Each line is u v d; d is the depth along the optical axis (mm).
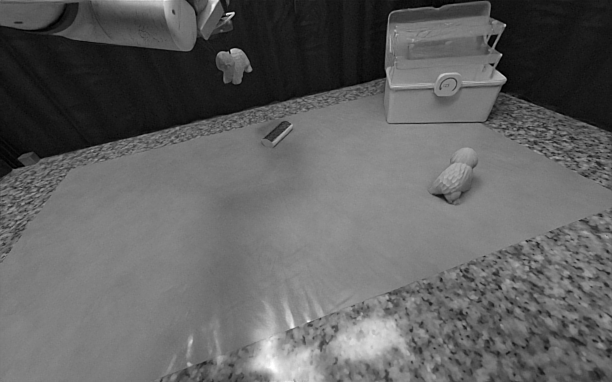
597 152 631
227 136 927
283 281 466
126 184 767
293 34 965
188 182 737
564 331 358
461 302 403
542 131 724
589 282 403
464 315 388
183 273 504
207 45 649
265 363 371
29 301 497
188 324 426
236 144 874
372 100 1016
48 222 674
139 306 461
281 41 972
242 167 763
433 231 510
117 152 935
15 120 873
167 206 666
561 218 498
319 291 443
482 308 393
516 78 892
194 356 388
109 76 888
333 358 366
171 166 815
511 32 861
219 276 489
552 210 514
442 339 368
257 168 750
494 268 438
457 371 338
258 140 878
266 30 931
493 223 507
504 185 582
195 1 428
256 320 418
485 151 685
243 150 838
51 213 702
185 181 743
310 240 529
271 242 537
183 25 388
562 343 348
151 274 511
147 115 1000
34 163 939
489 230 496
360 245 505
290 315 418
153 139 983
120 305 467
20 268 564
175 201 678
